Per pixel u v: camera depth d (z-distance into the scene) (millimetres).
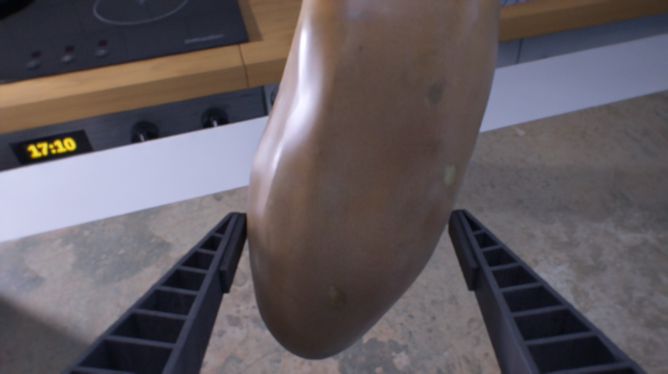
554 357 111
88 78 744
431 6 128
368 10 128
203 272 136
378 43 128
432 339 474
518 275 138
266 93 815
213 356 473
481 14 133
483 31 135
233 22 824
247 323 494
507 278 138
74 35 819
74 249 564
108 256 556
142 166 651
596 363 112
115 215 596
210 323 132
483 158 633
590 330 113
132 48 784
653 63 752
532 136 656
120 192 621
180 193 616
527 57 892
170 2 880
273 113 155
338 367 460
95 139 795
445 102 131
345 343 165
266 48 777
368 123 131
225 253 148
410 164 135
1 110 708
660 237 541
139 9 868
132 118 788
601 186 593
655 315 481
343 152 133
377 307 154
